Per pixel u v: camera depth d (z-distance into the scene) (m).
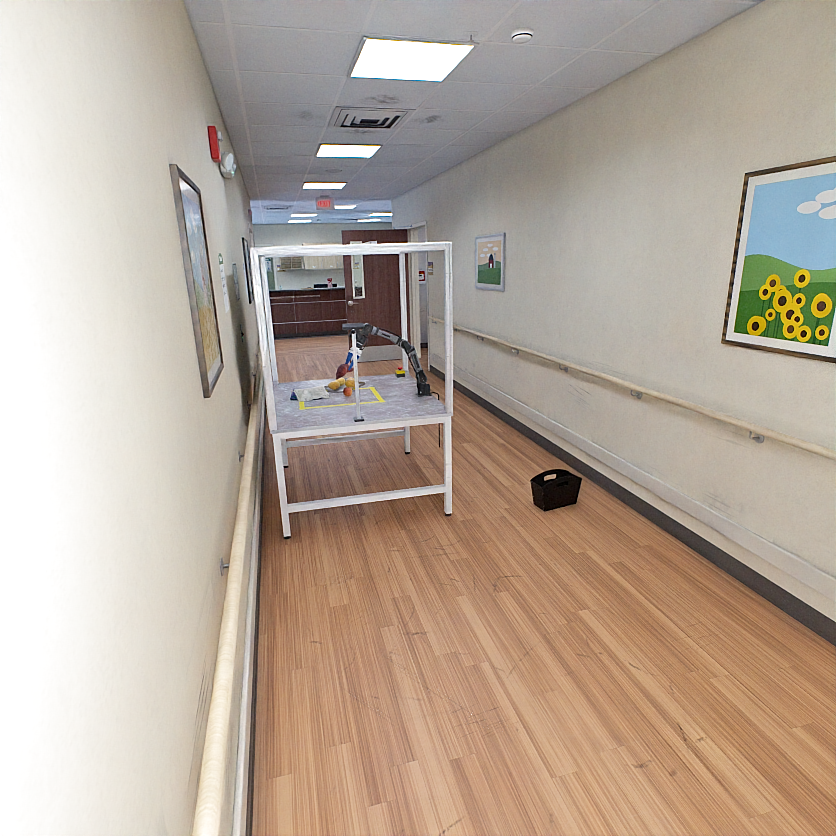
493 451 4.651
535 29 2.516
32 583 0.475
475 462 4.415
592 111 3.541
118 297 0.826
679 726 1.905
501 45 2.694
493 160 5.122
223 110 3.674
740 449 2.650
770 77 2.302
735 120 2.491
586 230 3.743
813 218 2.169
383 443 4.942
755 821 1.582
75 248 0.664
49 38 0.649
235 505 2.136
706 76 2.625
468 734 1.900
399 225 9.015
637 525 3.315
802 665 2.165
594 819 1.601
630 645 2.305
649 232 3.128
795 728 1.883
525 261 4.687
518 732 1.902
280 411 3.448
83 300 0.673
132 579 0.754
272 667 2.244
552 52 2.809
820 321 2.183
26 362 0.506
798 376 2.314
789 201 2.261
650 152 3.054
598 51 2.815
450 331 3.148
